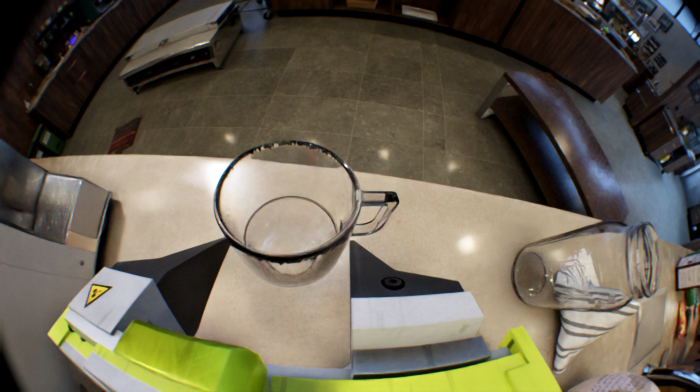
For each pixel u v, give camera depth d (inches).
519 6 47.44
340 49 62.25
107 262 8.39
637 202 58.20
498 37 62.37
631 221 54.62
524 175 53.80
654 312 9.38
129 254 8.76
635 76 75.32
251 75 57.57
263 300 8.96
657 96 46.48
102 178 9.77
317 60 60.17
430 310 2.29
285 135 52.01
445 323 2.13
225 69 58.37
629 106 75.22
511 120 50.91
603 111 72.47
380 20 69.42
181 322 2.76
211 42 46.86
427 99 58.00
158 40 43.58
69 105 40.40
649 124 60.37
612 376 5.07
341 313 9.06
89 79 47.76
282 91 55.95
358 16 68.75
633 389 3.06
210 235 9.52
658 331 8.64
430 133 54.70
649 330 8.80
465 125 56.49
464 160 53.28
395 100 56.98
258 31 64.93
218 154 49.75
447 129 55.53
